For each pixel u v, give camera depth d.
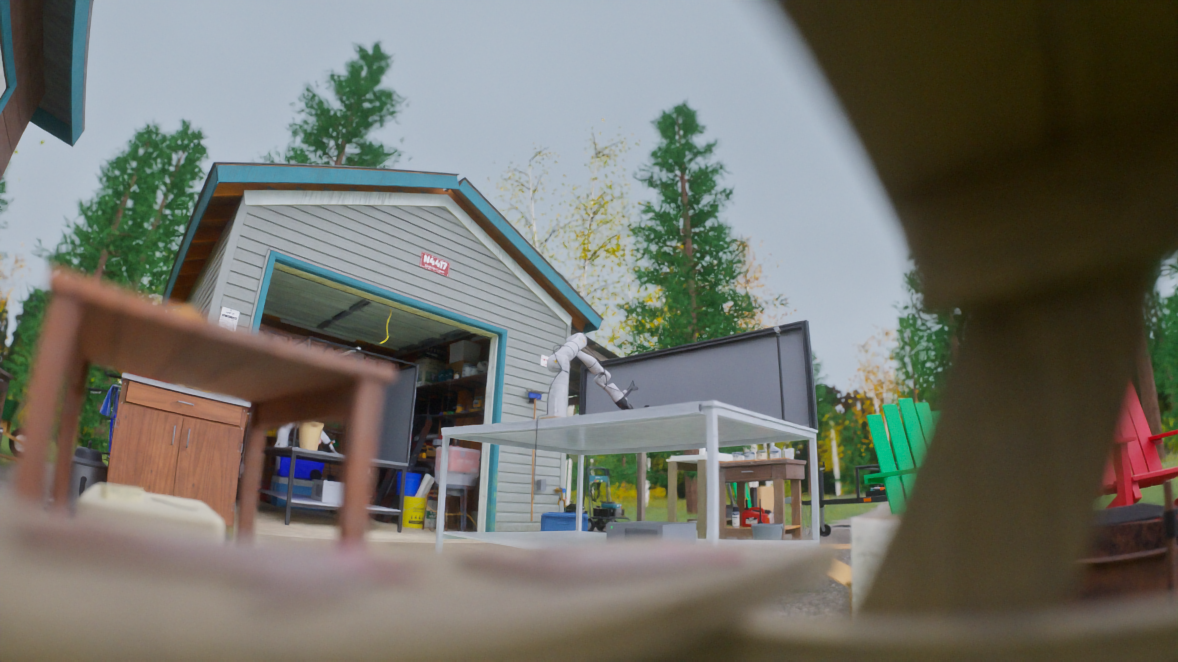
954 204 0.324
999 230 0.298
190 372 0.757
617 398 3.238
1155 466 1.663
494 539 2.772
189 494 2.520
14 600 0.091
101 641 0.096
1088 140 0.258
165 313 0.475
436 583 0.295
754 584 0.382
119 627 0.109
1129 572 0.827
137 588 0.152
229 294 3.468
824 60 0.242
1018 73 0.222
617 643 0.255
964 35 0.208
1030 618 0.242
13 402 3.809
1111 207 0.244
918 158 0.310
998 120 0.261
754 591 0.380
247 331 0.551
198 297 4.495
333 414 0.740
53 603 0.104
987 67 0.224
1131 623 0.177
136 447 2.336
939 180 0.330
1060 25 0.187
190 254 4.650
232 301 3.479
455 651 0.186
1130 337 0.246
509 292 5.737
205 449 2.663
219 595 0.178
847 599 2.007
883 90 0.257
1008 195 0.297
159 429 2.468
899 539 0.324
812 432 2.863
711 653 0.354
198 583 0.187
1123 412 0.240
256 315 3.585
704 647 0.359
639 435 2.985
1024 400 0.291
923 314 0.342
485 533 3.132
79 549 0.159
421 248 4.963
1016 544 0.267
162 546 0.213
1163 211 0.217
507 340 5.538
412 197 4.949
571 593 0.295
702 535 4.903
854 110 0.276
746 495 5.442
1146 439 1.762
